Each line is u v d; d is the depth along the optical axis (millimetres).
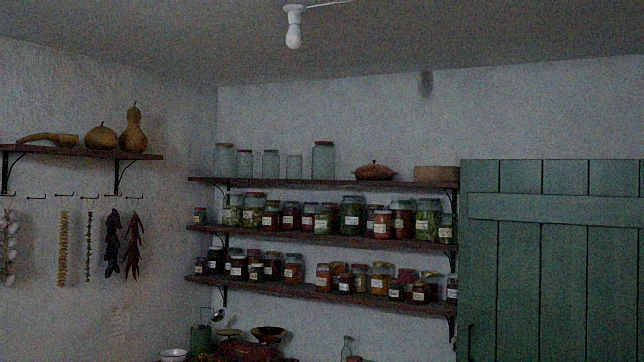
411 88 3115
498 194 2434
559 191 2333
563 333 2312
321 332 3341
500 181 2454
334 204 3205
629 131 2609
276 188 3521
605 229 2245
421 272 2954
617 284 2219
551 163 2352
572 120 2722
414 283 2851
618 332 2214
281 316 3477
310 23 2236
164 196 3387
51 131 2785
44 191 2760
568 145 2727
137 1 2032
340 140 3318
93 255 2989
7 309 2622
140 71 3227
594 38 2356
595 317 2255
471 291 2504
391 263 3143
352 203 3108
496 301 2451
